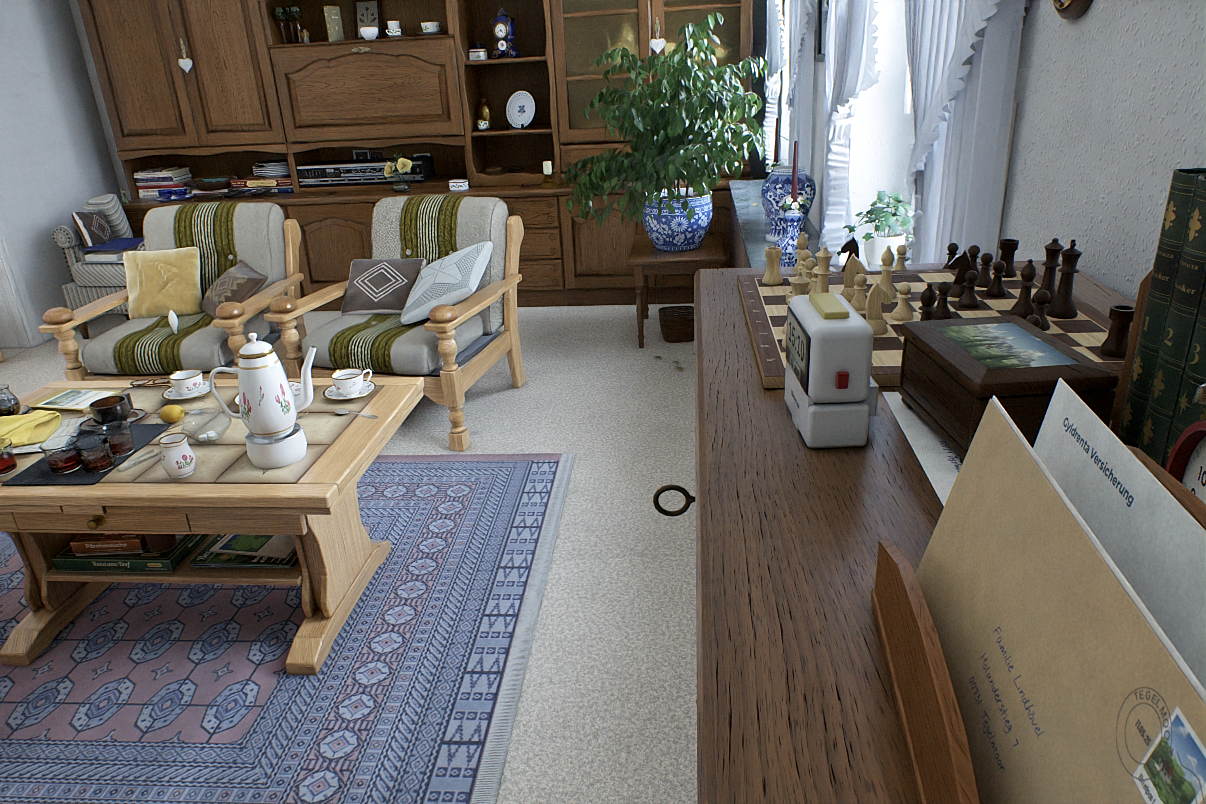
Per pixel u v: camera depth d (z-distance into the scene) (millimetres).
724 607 442
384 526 2785
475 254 3422
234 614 2378
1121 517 327
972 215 1302
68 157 5191
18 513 1991
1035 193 1170
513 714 1968
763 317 859
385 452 3326
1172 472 410
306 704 2029
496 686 2052
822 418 594
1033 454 332
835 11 2238
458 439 3275
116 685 2128
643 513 2789
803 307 619
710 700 381
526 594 2394
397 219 3687
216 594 2474
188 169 5407
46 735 1978
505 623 2277
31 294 4893
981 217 1291
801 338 601
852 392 586
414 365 3181
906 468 572
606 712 1962
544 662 2134
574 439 3346
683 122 3615
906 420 640
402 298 3530
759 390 712
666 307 4511
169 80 4943
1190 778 207
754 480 567
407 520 2813
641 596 2369
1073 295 874
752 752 351
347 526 2328
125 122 5068
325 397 2318
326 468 1950
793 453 601
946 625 375
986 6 1197
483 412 3647
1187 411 502
